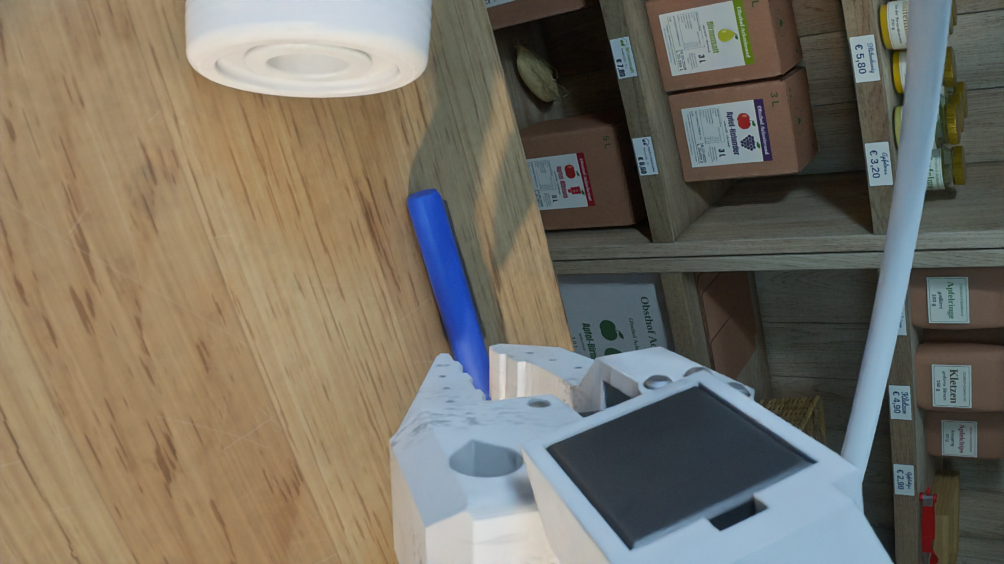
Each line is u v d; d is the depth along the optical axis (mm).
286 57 162
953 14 1102
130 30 150
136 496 151
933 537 1320
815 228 1191
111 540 147
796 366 1646
